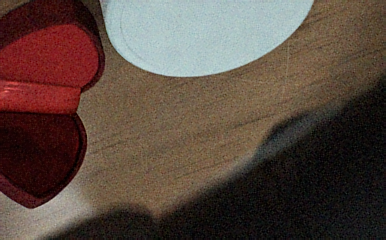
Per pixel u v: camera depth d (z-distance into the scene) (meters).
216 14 0.259
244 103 0.393
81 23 0.293
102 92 0.358
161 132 0.398
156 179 0.438
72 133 0.328
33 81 0.316
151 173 0.431
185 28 0.261
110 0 0.243
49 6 0.294
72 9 0.294
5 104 0.313
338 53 0.376
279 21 0.269
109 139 0.392
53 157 0.317
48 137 0.322
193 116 0.393
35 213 0.438
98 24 0.319
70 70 0.315
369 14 0.356
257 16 0.264
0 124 0.311
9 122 0.313
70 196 0.431
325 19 0.351
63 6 0.294
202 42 0.269
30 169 0.308
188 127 0.400
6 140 0.309
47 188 0.308
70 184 0.420
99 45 0.306
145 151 0.410
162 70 0.276
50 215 0.444
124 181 0.431
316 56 0.374
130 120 0.382
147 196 0.452
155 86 0.364
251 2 0.258
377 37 0.372
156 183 0.441
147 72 0.353
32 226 0.450
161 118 0.387
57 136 0.324
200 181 0.452
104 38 0.327
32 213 0.437
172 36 0.263
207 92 0.378
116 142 0.396
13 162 0.306
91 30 0.299
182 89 0.371
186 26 0.260
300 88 0.394
